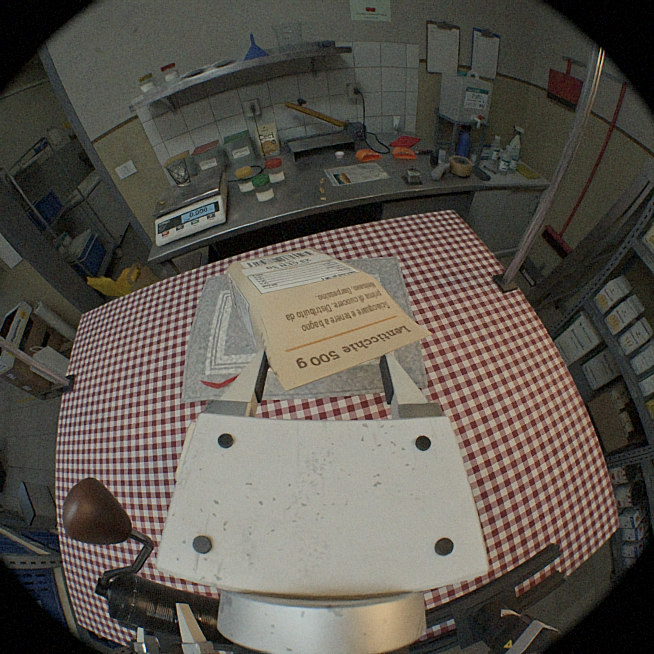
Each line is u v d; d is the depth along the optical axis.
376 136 1.179
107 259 2.171
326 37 0.747
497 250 1.732
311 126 1.161
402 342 0.155
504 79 0.912
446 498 0.068
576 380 1.109
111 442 0.501
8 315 1.298
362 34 0.744
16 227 0.953
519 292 0.598
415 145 1.104
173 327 0.668
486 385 0.487
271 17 0.617
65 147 1.969
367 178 0.925
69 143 2.031
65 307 1.606
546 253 1.481
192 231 0.841
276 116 1.073
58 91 0.491
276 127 1.126
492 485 0.378
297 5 0.581
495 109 1.112
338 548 0.058
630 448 0.720
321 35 0.735
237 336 0.621
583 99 0.177
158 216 0.852
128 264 2.353
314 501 0.071
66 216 1.830
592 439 0.361
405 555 0.055
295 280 0.189
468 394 0.484
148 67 0.647
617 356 0.734
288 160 1.104
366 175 0.940
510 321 0.557
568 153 0.272
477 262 0.668
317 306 0.168
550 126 0.964
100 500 0.091
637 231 0.501
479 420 0.452
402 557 0.054
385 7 0.608
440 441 0.086
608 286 0.772
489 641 0.149
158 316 0.698
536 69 0.772
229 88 0.884
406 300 0.620
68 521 0.070
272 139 1.084
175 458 0.477
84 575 0.288
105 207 2.290
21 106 0.948
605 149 0.662
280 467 0.080
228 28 0.618
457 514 0.063
